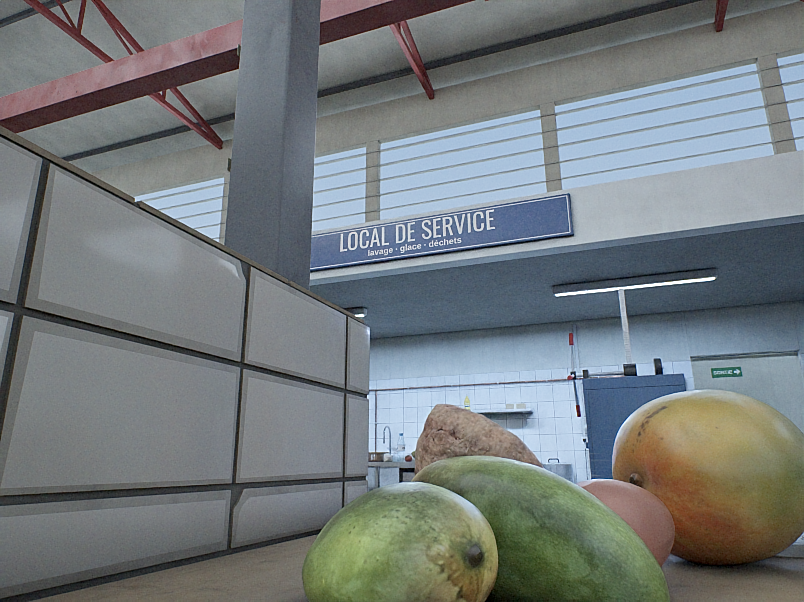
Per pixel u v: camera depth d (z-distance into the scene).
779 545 0.351
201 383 0.442
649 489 0.379
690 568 0.370
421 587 0.189
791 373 7.388
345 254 4.662
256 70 0.762
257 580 0.342
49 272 0.331
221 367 0.466
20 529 0.301
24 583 0.300
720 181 3.793
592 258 5.036
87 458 0.342
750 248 4.828
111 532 0.353
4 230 0.309
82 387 0.344
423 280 5.605
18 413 0.306
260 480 0.501
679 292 6.070
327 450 0.617
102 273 0.366
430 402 7.656
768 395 7.417
